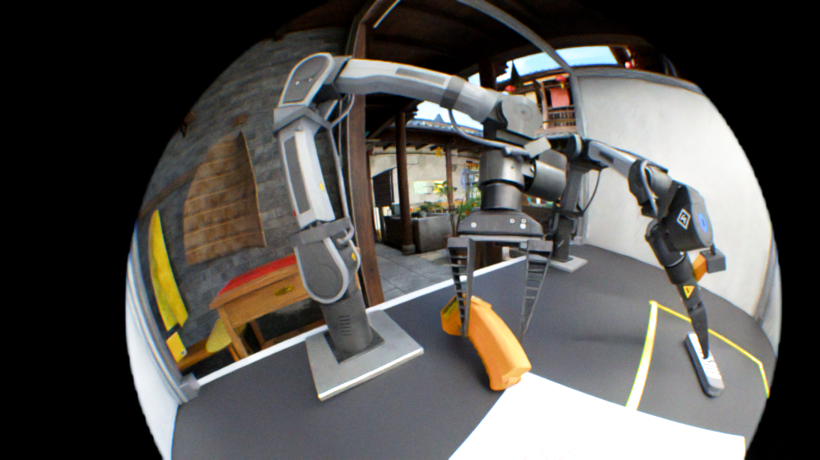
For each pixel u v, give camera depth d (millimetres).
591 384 235
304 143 166
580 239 918
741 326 215
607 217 833
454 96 174
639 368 238
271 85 504
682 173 404
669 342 270
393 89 170
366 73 133
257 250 1078
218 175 609
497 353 237
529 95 4646
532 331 350
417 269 3039
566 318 378
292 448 159
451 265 266
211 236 745
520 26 239
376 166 5995
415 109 2696
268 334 1305
